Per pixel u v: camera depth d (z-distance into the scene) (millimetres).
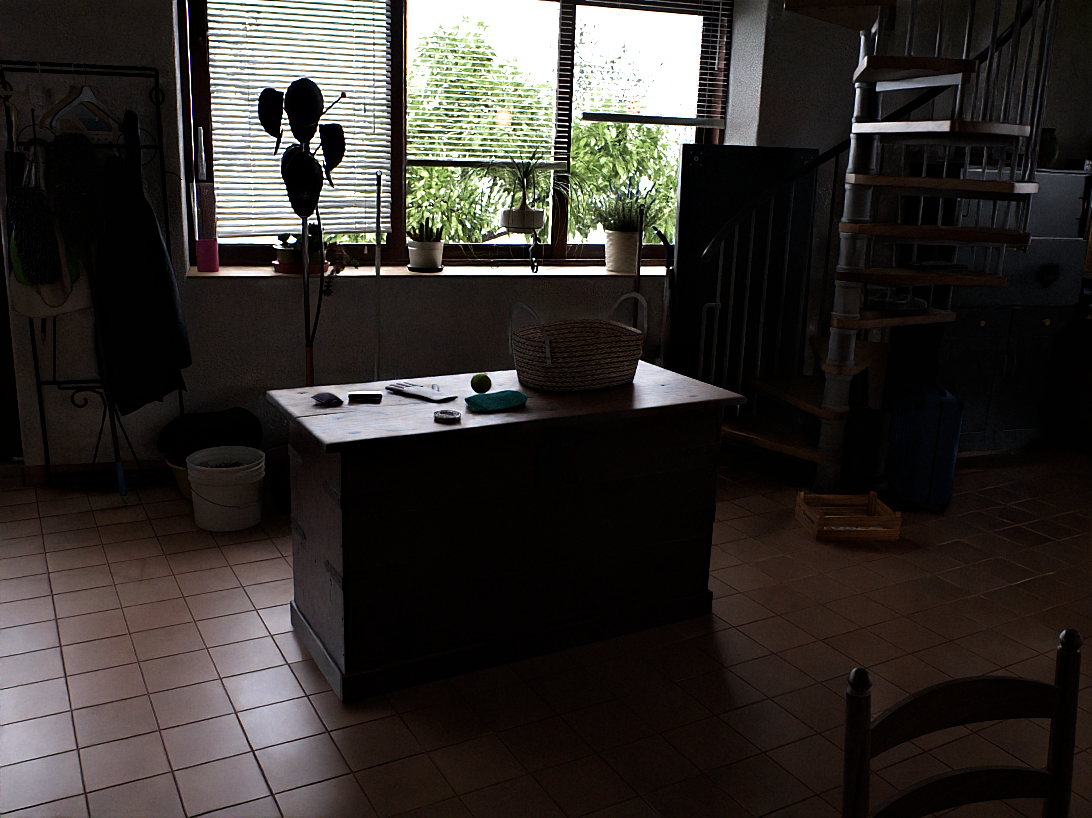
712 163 4910
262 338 4516
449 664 2897
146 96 4126
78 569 3544
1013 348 5284
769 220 4957
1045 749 2648
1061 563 3923
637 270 4970
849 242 4304
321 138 4124
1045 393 5439
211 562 3650
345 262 4566
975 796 1311
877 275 4318
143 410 4436
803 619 3368
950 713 1276
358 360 4675
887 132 3944
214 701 2741
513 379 3302
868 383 5579
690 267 4986
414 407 2901
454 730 2650
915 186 4012
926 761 2580
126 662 2926
